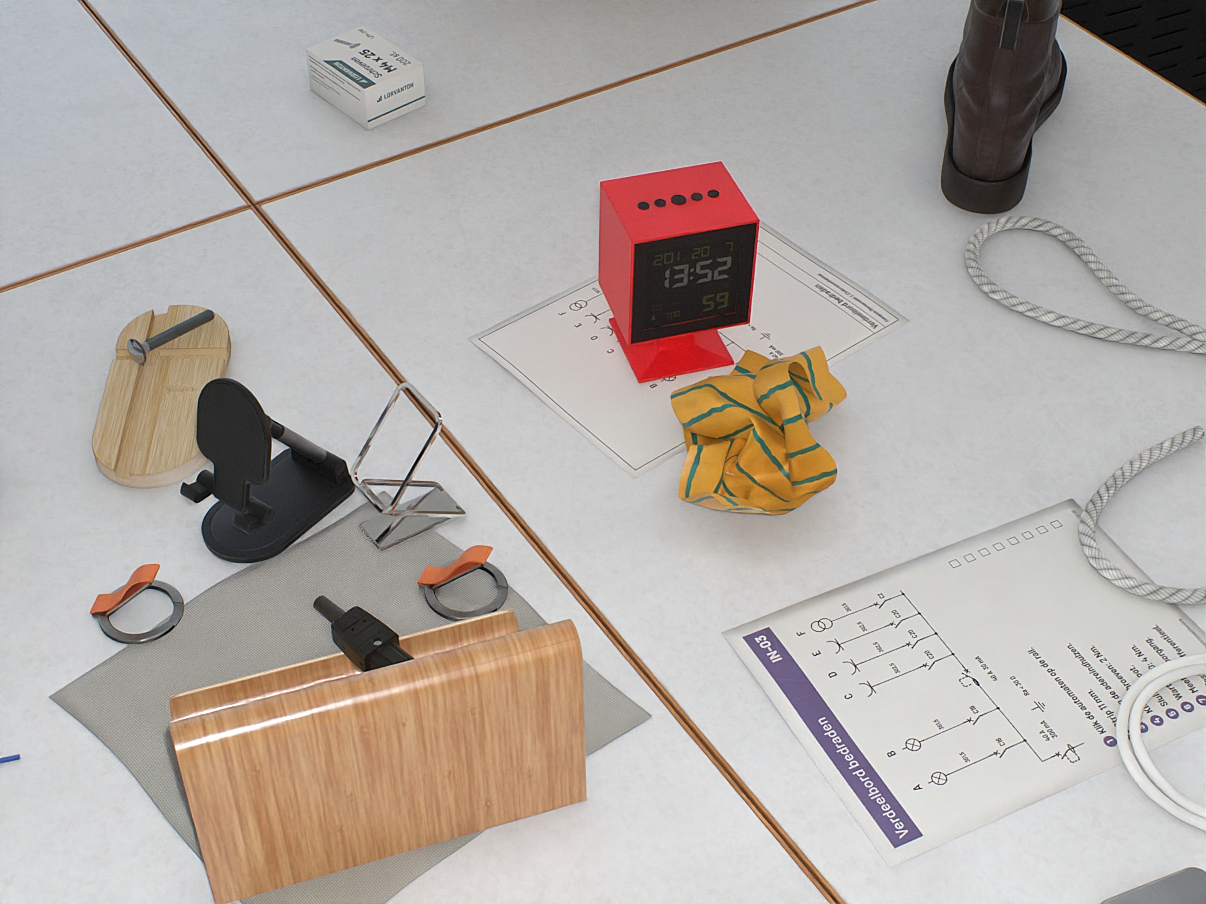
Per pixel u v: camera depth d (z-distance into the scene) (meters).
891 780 1.117
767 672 1.178
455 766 1.040
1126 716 1.146
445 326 1.443
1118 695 1.167
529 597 1.228
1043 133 1.659
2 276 1.486
